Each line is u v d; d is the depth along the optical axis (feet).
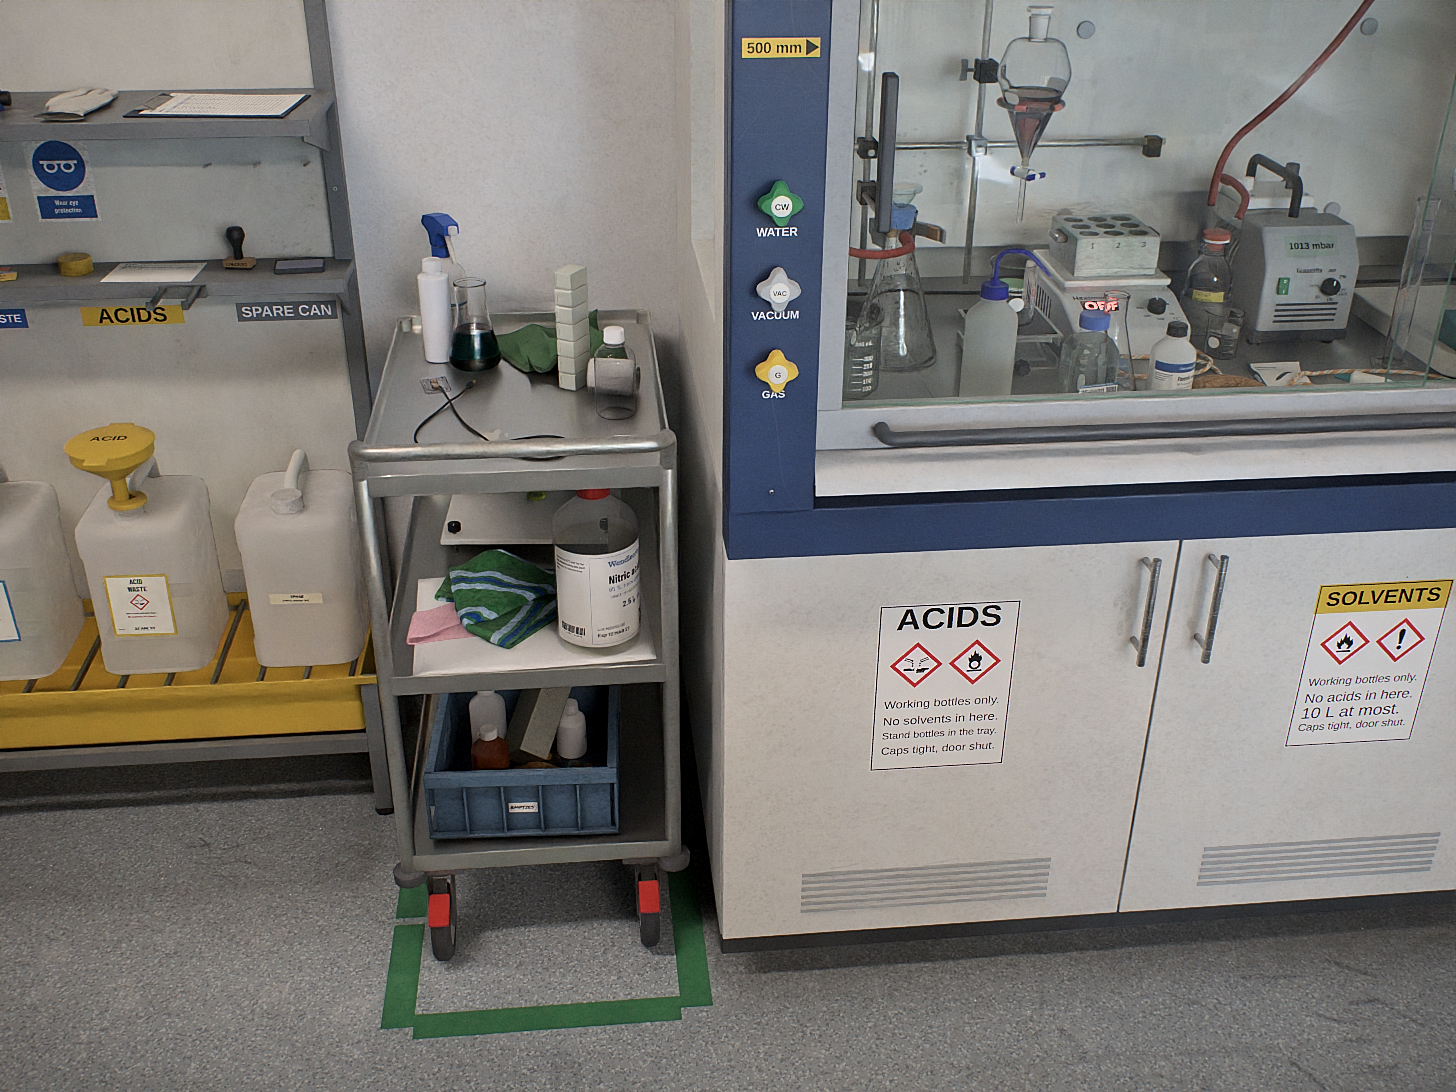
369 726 8.563
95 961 7.766
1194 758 7.205
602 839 7.697
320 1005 7.499
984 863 7.375
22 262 8.092
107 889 8.262
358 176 8.109
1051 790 7.208
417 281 8.420
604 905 8.167
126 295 7.753
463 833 7.653
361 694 8.460
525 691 8.201
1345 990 7.627
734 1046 7.273
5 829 8.721
